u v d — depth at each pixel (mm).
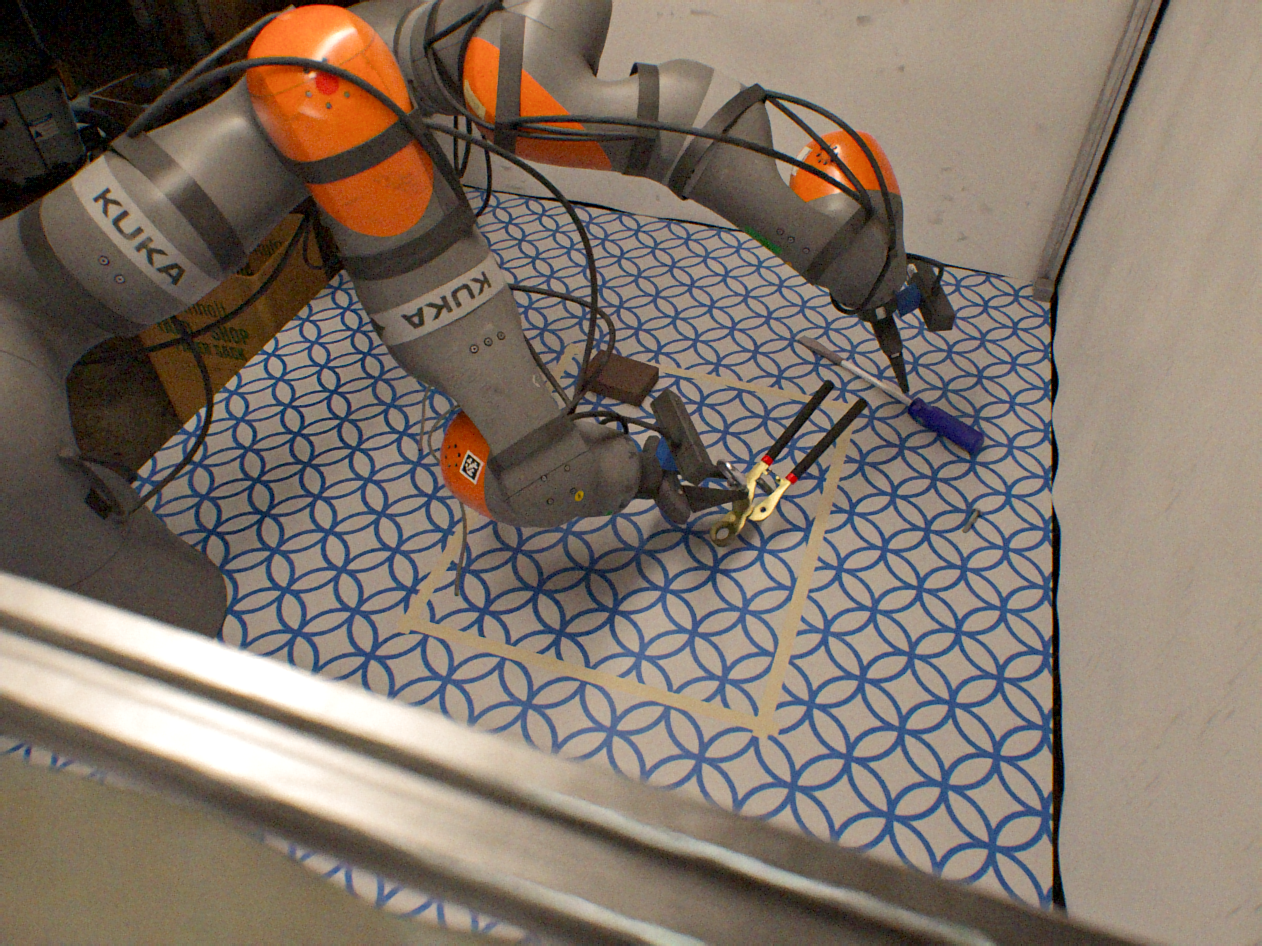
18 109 3020
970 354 1368
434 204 772
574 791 188
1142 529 810
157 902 259
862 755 901
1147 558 788
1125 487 883
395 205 747
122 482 909
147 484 1182
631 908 171
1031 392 1303
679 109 930
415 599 1044
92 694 205
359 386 1324
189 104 2687
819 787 877
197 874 224
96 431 2400
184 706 210
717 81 945
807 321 1432
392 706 202
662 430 941
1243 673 568
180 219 724
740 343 1392
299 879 188
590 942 184
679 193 991
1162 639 719
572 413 898
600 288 1503
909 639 1000
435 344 820
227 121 774
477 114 935
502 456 841
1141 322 948
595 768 192
